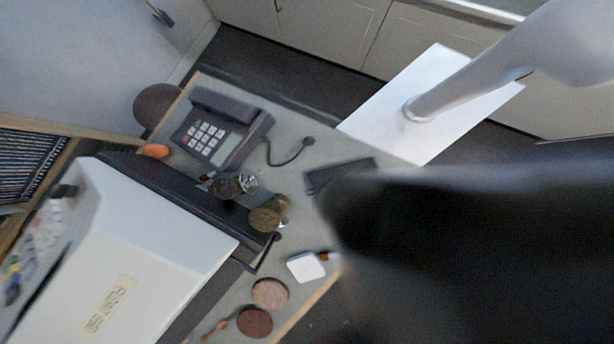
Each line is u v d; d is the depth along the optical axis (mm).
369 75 1163
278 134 343
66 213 230
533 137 1031
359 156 318
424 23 680
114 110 1189
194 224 232
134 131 1403
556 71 215
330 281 323
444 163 1112
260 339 343
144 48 1088
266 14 1013
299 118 337
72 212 224
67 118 1024
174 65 1302
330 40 982
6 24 687
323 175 316
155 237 181
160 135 385
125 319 166
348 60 1071
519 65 239
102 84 1045
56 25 780
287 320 335
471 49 692
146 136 1466
